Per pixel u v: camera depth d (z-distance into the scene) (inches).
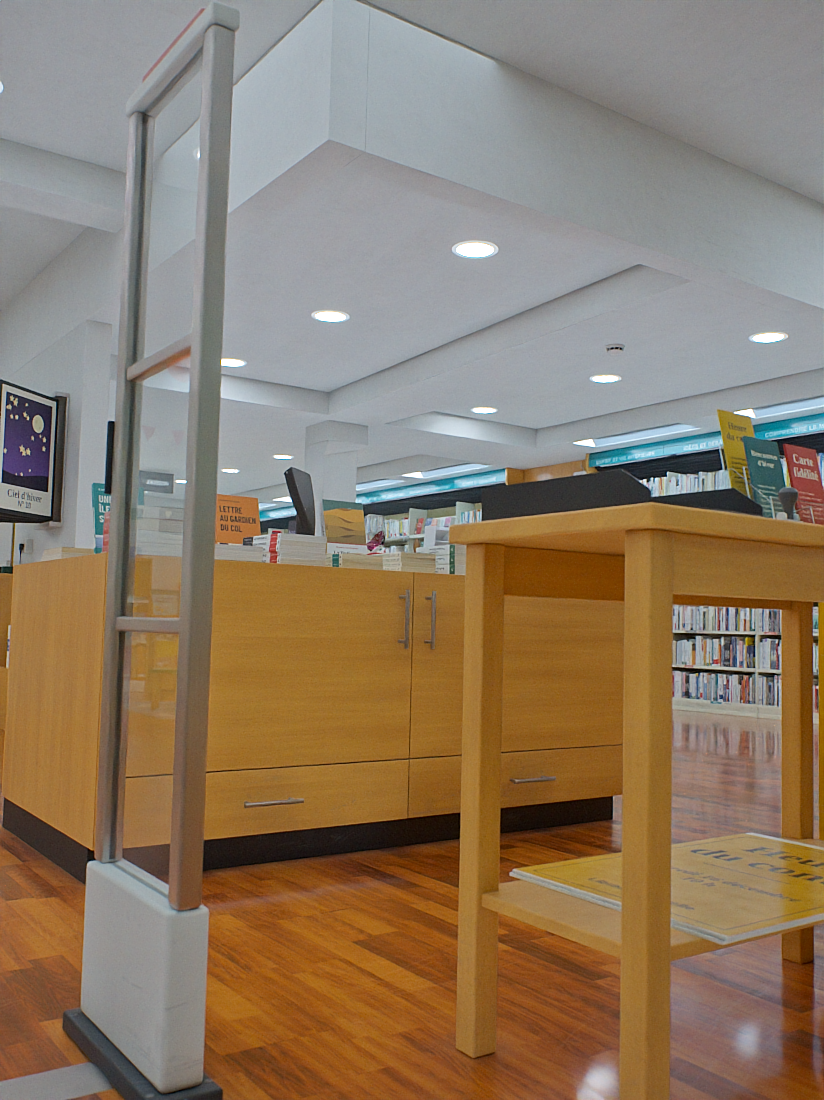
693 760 202.26
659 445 346.74
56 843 104.14
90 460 221.44
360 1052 59.85
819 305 202.20
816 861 69.09
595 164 166.96
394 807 113.55
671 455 346.19
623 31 147.49
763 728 275.73
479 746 60.67
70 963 74.05
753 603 77.60
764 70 156.72
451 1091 55.08
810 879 63.91
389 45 143.83
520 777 124.37
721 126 174.41
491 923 60.53
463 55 151.66
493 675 61.49
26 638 118.04
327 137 137.45
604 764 132.75
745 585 55.34
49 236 232.25
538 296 221.45
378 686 113.05
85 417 221.23
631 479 53.99
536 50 152.92
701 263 181.54
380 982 71.75
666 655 51.00
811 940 78.63
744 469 72.71
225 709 102.36
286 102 148.33
